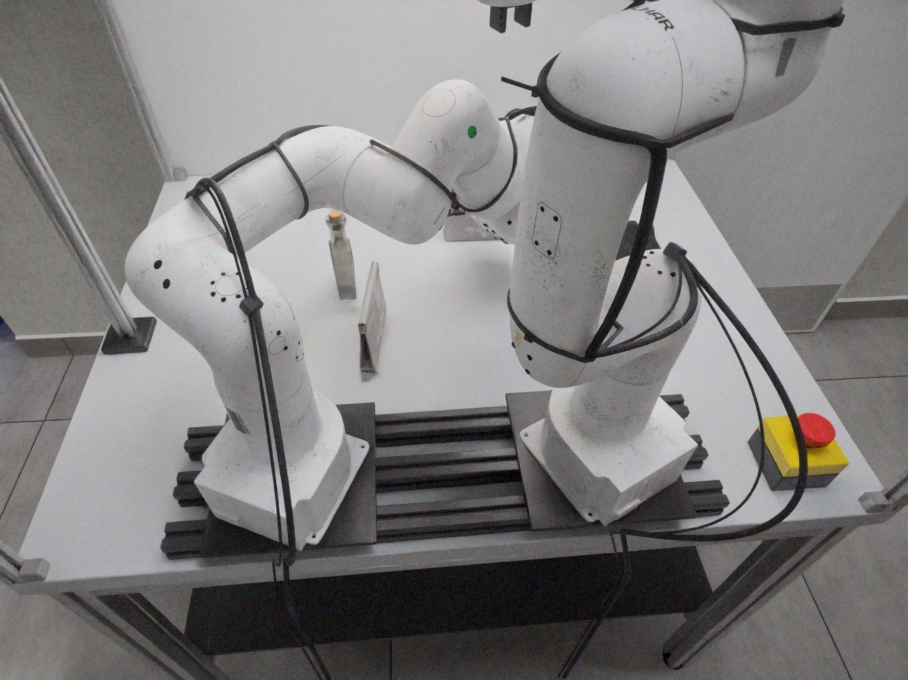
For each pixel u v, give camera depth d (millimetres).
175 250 483
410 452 726
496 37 985
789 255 1599
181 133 1061
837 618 1290
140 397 779
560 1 953
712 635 1046
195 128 1056
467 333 858
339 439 608
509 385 795
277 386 499
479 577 1113
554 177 335
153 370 809
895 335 1848
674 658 1179
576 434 612
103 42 1146
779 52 316
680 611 1076
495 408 733
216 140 1076
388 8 939
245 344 452
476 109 551
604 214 330
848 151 1370
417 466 685
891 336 1845
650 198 319
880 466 1540
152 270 480
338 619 1062
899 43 1191
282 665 1224
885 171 1418
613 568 1126
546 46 1003
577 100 303
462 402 776
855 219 1522
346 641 1039
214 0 909
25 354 1778
